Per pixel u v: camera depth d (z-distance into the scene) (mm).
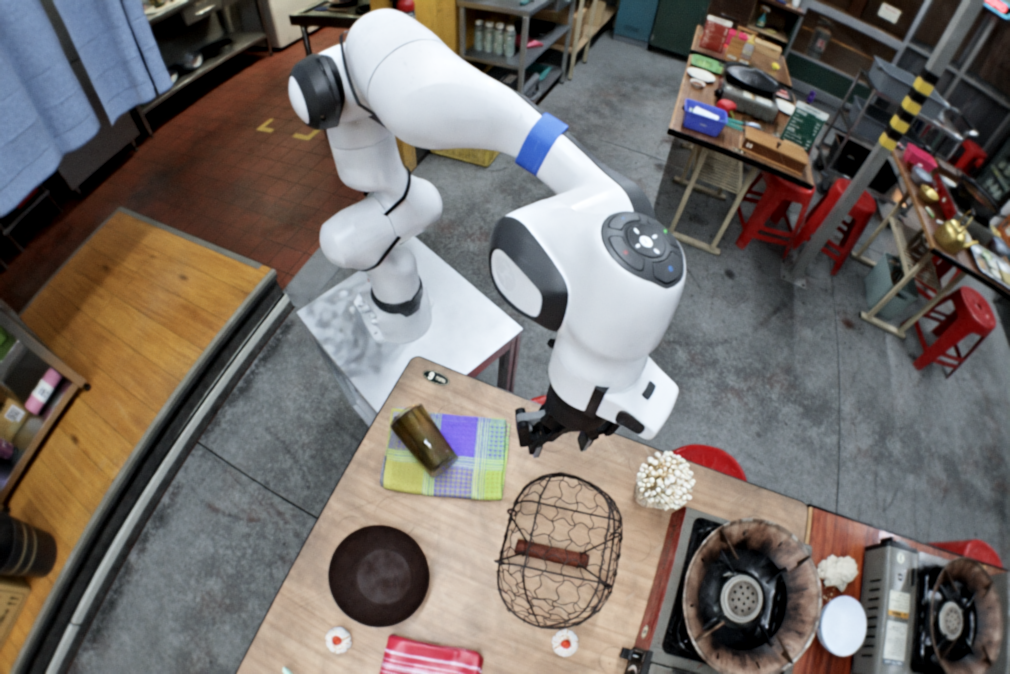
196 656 1124
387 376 1024
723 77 1810
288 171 2480
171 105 3035
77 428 1258
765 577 670
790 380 1884
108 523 1189
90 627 1087
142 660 1073
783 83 2118
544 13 2991
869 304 2169
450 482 810
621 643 677
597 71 3464
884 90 2013
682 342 1959
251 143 2657
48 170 781
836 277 2298
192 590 1247
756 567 681
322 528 754
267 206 2300
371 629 666
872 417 1796
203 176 2455
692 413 1769
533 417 496
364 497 794
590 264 317
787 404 1814
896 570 671
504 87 432
